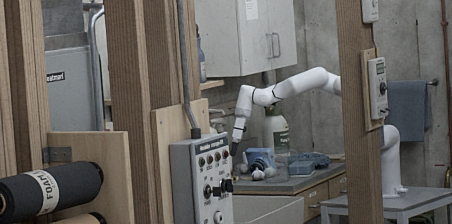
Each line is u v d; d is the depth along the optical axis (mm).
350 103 4176
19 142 2576
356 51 4157
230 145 6043
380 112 4151
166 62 3061
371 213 4150
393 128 5373
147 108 2957
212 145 3029
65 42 3940
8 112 2505
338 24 4187
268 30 5916
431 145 6125
